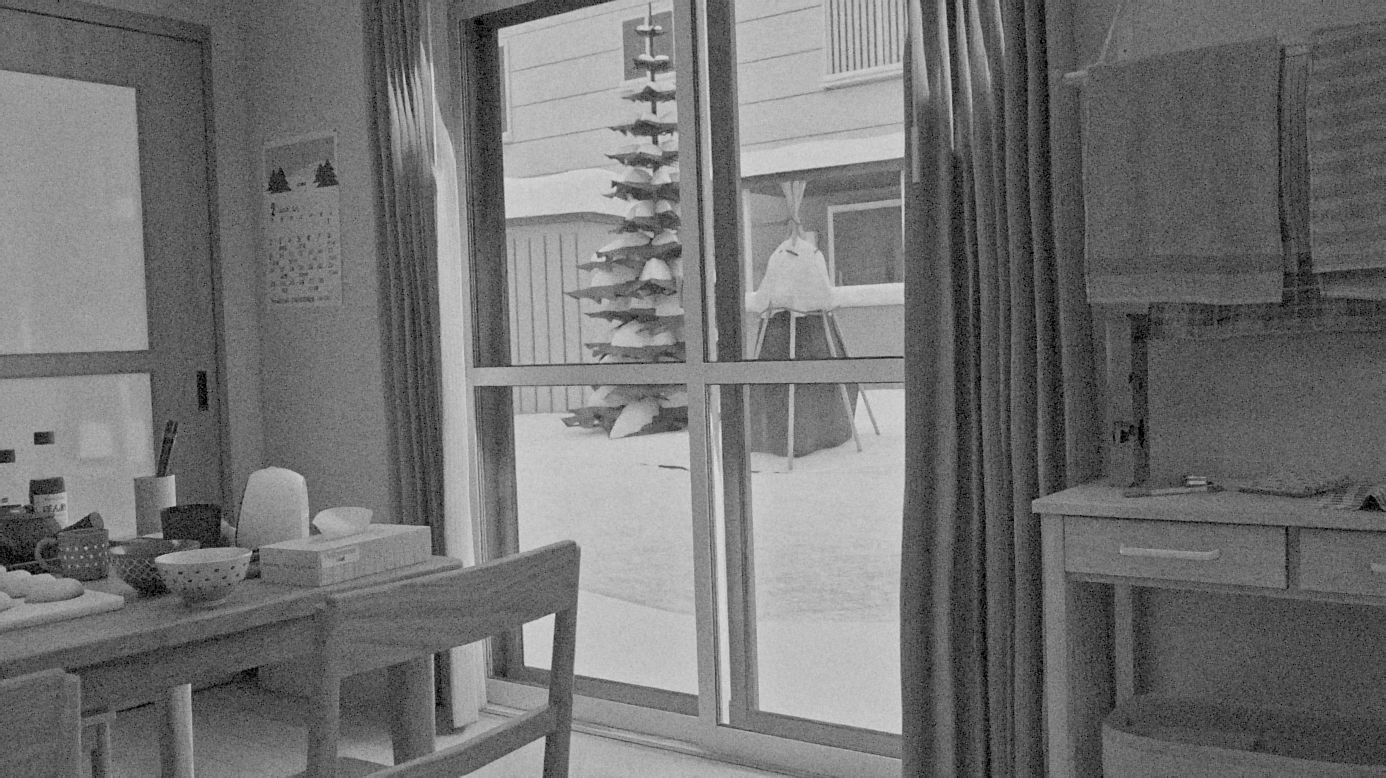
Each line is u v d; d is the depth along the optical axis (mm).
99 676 1517
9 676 1373
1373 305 2104
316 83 3919
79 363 3639
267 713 3670
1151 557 2063
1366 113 1889
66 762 999
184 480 3903
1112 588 2525
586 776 3043
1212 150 2015
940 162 2570
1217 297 2031
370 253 3809
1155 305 2342
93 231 3687
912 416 2596
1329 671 2294
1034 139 2433
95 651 1451
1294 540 1945
